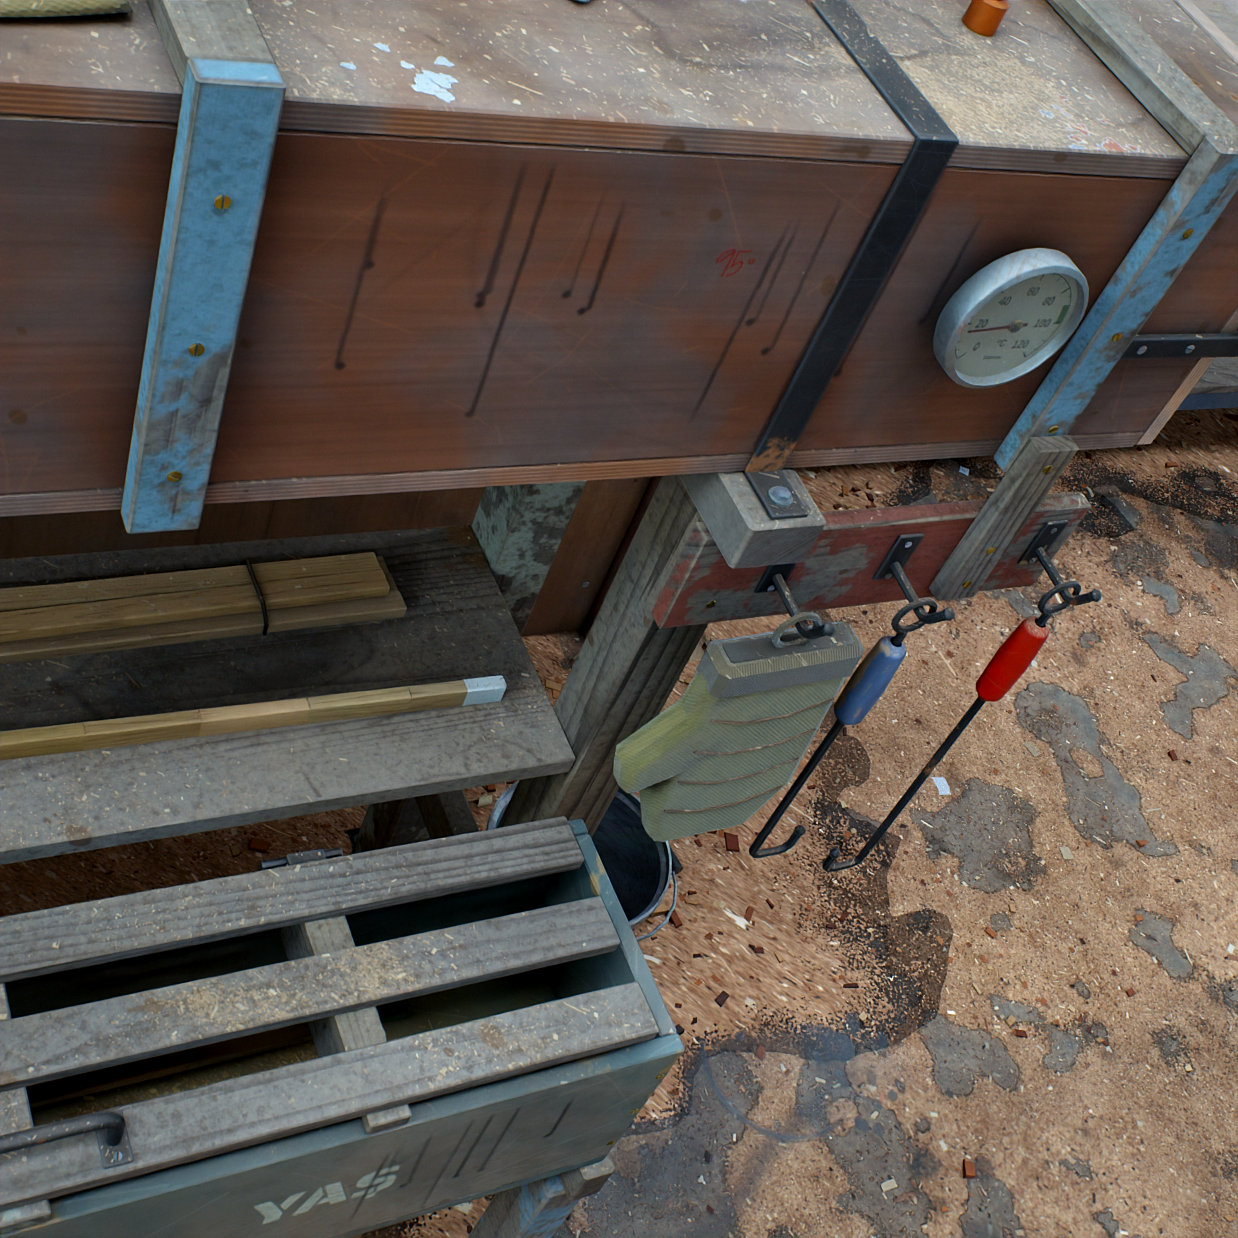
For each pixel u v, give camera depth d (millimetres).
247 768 1220
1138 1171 1982
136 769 1187
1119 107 1056
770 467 1115
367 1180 1145
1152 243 1073
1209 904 2330
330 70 768
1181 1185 1990
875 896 2128
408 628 1365
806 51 954
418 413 937
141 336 813
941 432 1172
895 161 934
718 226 917
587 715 1313
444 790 1287
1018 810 2325
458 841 1222
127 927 1087
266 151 737
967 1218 1859
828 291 999
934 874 2190
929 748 2347
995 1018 2063
